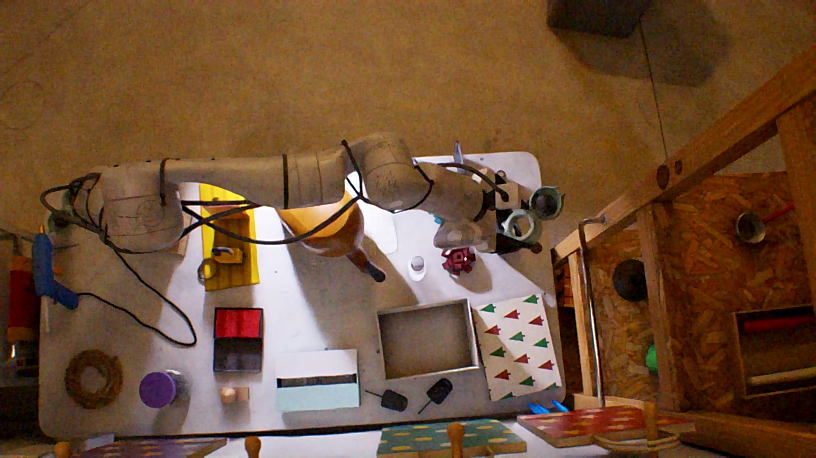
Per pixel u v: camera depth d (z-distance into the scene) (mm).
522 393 1236
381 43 2249
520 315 1271
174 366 1257
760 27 2321
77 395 1226
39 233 1184
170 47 2226
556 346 1288
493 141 2175
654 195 796
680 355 776
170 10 2262
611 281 1182
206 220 740
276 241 796
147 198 650
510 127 2188
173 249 1300
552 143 2180
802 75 471
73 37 2229
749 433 586
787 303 795
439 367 1270
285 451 1000
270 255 1315
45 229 1313
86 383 1242
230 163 688
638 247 1198
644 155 2180
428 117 2188
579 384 1508
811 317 771
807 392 769
